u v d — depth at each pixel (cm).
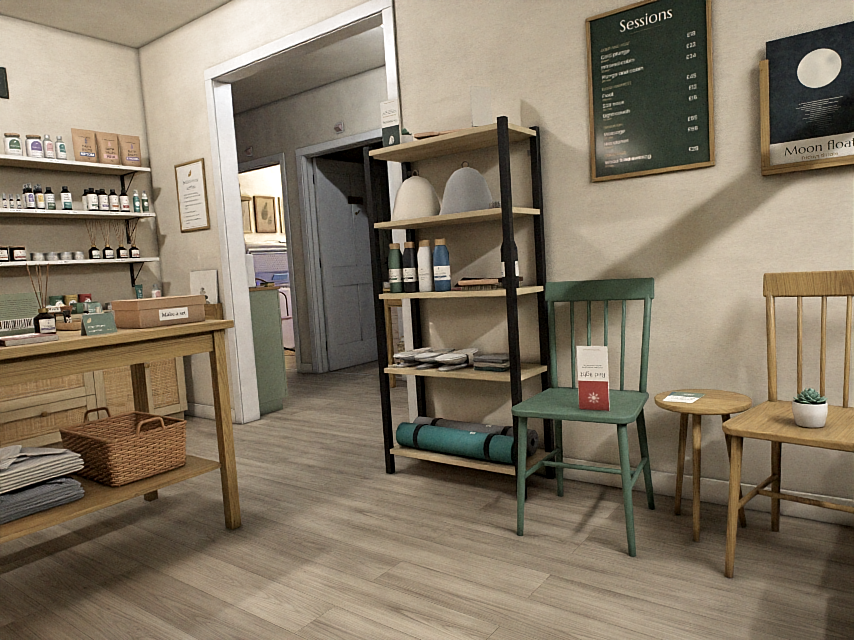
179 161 414.2
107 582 198.3
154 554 216.6
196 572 201.2
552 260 259.2
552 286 240.6
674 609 163.2
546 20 249.6
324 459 314.2
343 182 605.3
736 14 209.1
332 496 261.6
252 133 604.6
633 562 189.4
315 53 460.6
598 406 198.9
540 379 268.5
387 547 210.4
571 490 251.1
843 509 171.4
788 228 206.6
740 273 216.8
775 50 201.0
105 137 393.9
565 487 254.8
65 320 227.5
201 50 387.1
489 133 241.4
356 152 639.2
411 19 289.1
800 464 211.9
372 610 172.1
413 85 292.4
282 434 369.1
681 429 214.2
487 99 258.7
